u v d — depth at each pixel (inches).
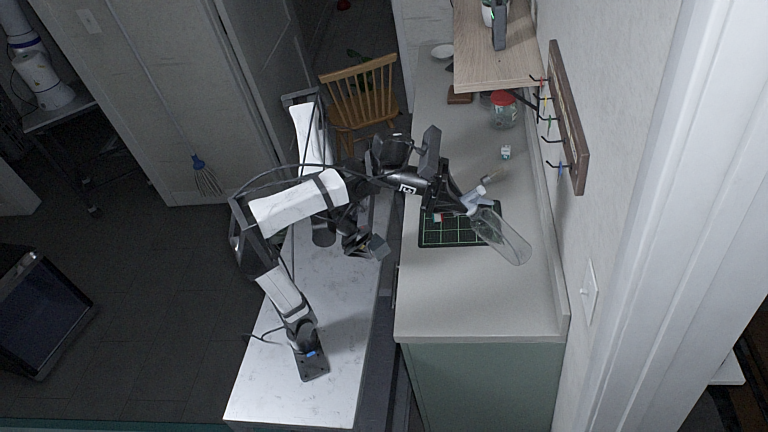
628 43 24.24
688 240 21.77
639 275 24.18
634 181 24.36
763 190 19.37
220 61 94.45
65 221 128.62
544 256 52.20
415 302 51.01
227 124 105.36
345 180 37.61
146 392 90.02
